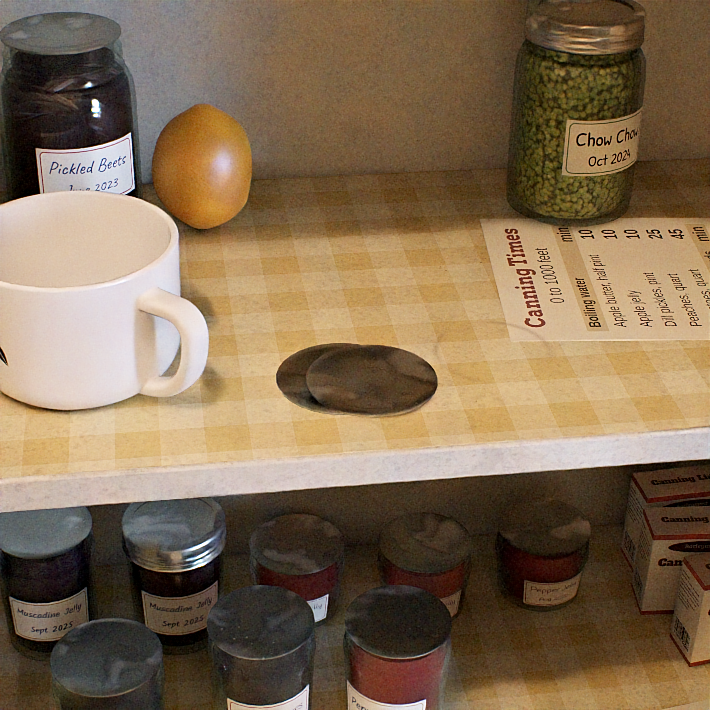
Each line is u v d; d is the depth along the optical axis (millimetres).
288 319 816
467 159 995
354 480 714
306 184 967
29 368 706
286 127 963
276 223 917
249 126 959
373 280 856
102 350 704
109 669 889
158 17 912
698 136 1012
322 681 1021
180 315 691
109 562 1131
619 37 856
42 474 688
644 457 733
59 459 699
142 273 698
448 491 1144
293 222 919
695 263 879
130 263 786
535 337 802
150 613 1019
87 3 901
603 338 802
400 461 712
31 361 703
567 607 1092
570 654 1049
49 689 1010
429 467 716
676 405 748
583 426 730
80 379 709
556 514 1093
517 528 1078
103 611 1079
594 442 723
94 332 697
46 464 695
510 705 1005
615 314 825
